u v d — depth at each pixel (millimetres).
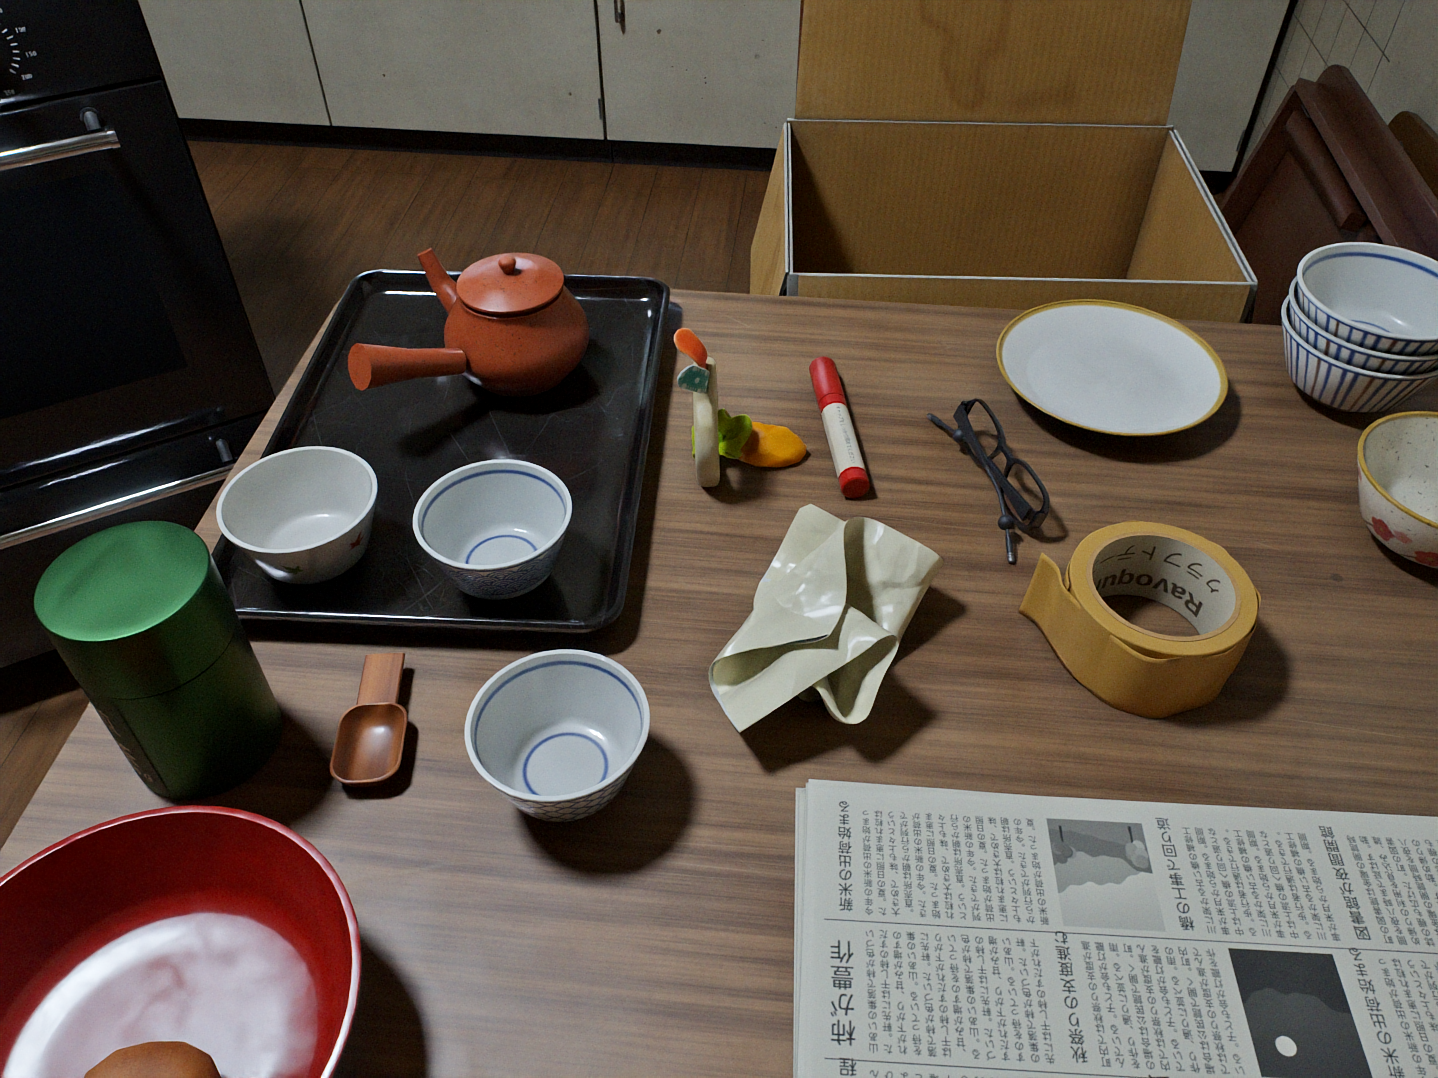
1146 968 539
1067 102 1208
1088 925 554
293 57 2439
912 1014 523
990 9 1152
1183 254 1170
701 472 749
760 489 775
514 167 2586
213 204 2464
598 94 2428
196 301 1276
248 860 534
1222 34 2216
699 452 736
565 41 2356
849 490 763
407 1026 521
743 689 615
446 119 2503
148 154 1157
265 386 1384
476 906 562
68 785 609
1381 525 708
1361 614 698
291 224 2406
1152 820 595
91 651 515
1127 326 884
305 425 808
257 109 2532
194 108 2546
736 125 2446
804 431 819
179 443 1376
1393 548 712
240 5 2372
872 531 670
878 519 755
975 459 791
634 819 596
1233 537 745
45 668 1572
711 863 579
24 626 1429
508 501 715
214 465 1357
